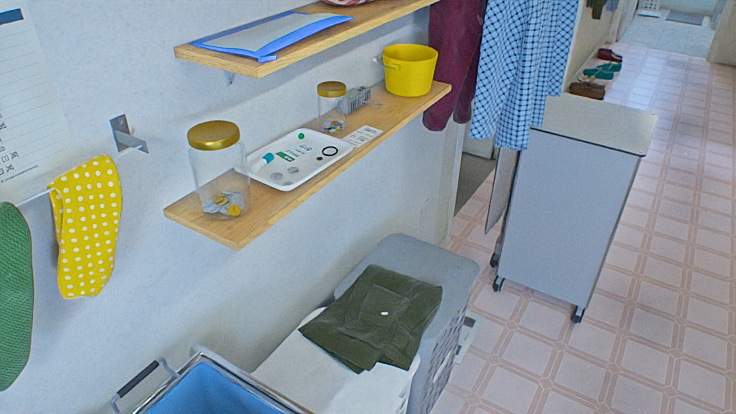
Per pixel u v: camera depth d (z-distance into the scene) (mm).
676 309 2333
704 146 3720
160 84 881
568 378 2015
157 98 885
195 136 872
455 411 1891
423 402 1681
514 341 2173
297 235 1425
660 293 2421
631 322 2265
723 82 4877
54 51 708
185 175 998
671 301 2376
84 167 724
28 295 665
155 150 917
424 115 1678
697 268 2575
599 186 1910
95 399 972
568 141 1890
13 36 655
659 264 2599
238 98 1058
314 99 1292
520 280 2330
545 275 2241
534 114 1892
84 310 889
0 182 697
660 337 2192
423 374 1535
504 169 2265
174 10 858
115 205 757
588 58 5169
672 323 2260
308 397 1247
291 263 1444
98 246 763
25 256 651
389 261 1678
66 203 711
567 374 2031
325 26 938
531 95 1552
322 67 1278
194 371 1038
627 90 4632
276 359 1344
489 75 1506
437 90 1491
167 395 981
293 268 1462
